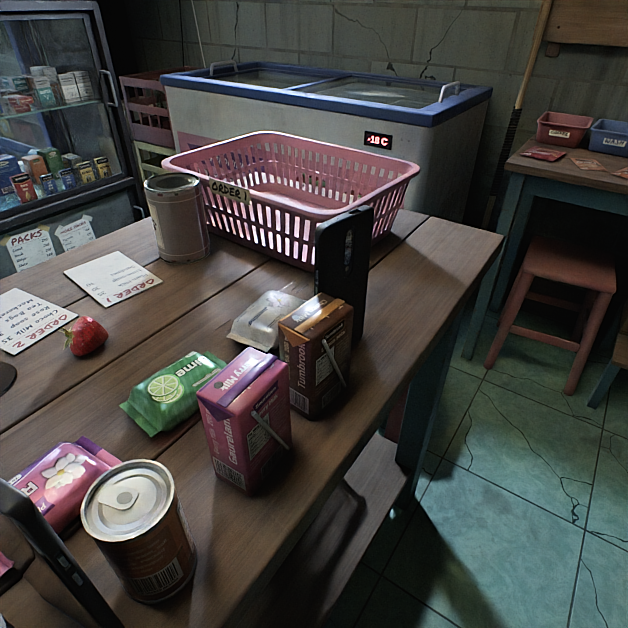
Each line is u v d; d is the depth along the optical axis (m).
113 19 2.218
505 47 1.466
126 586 0.277
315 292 0.417
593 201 1.160
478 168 1.717
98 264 0.638
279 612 0.804
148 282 0.601
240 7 1.940
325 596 0.827
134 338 0.508
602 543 1.098
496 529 1.124
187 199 0.593
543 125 1.331
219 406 0.296
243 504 0.347
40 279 0.608
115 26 2.238
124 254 0.668
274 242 0.632
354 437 0.401
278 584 0.843
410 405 0.942
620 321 1.496
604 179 1.106
